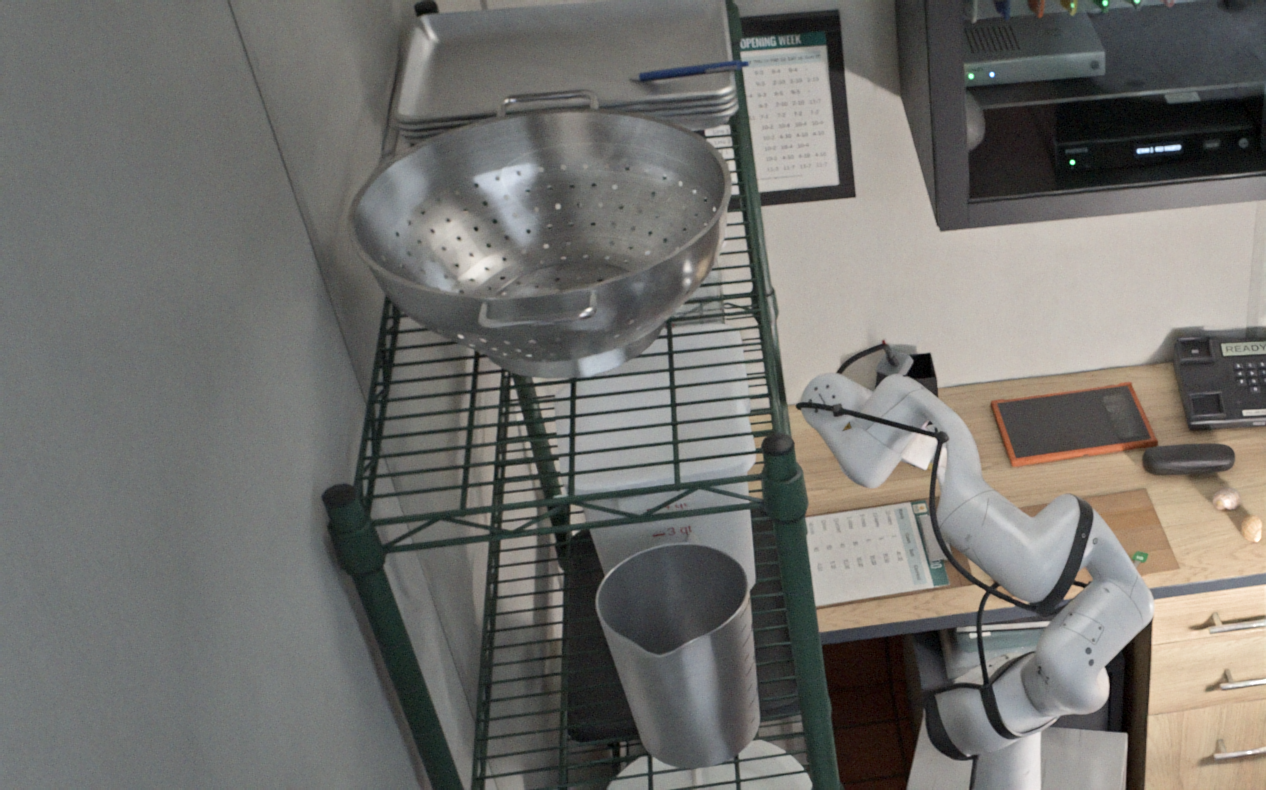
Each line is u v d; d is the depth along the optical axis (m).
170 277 1.033
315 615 1.239
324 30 1.503
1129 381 3.098
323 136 1.450
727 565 1.573
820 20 2.562
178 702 0.955
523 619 2.122
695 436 1.673
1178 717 2.955
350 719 1.294
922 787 2.546
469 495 1.881
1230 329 3.129
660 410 1.703
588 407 1.706
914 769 2.572
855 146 2.734
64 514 0.840
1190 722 2.970
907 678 3.321
